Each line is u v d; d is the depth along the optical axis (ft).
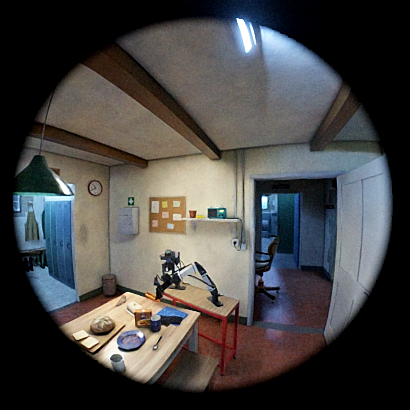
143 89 2.947
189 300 5.333
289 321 7.136
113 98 3.696
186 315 4.315
